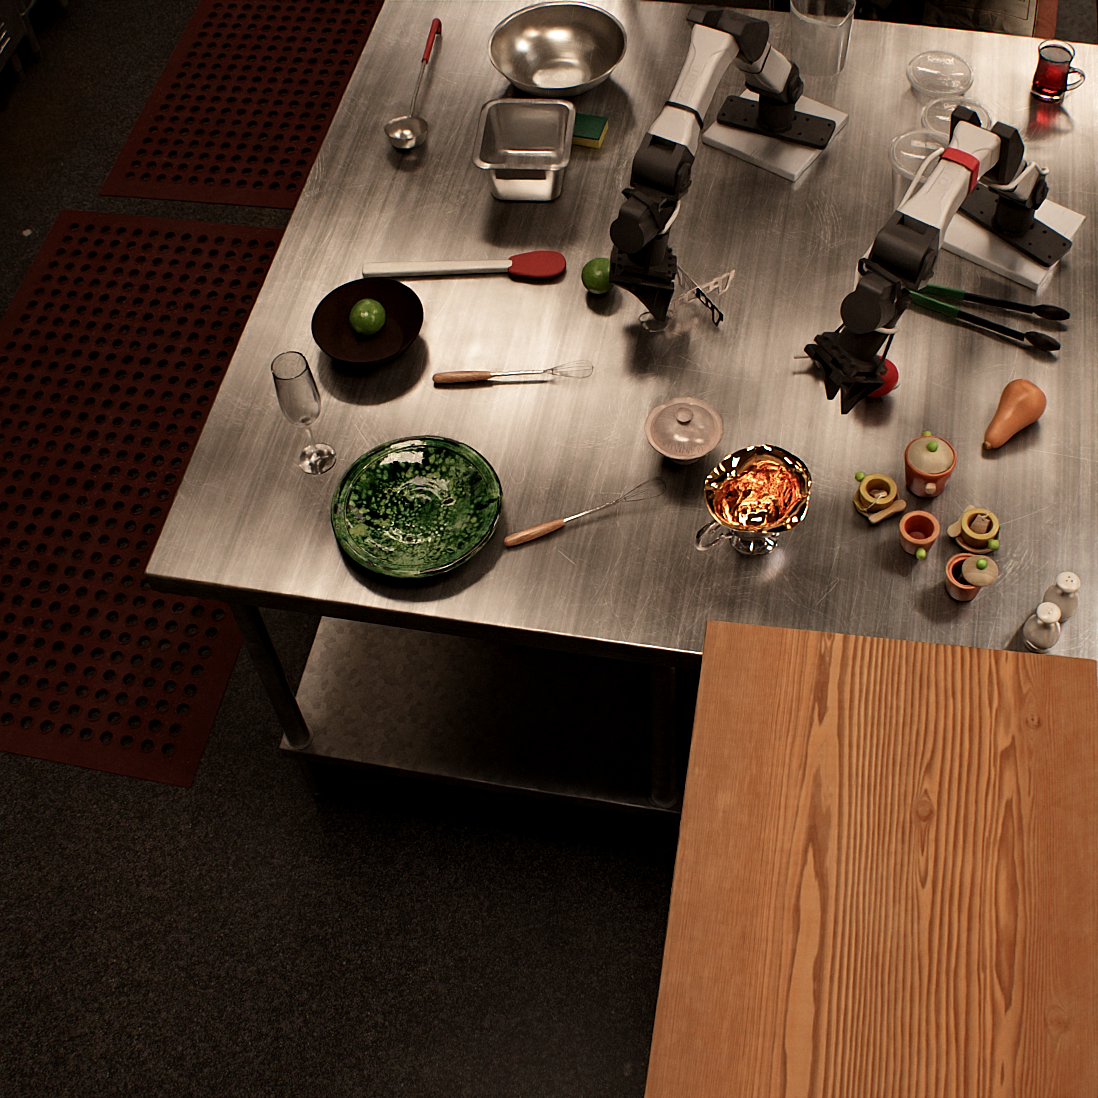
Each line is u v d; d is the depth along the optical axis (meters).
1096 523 2.192
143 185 3.978
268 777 3.008
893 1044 1.677
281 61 4.241
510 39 2.809
